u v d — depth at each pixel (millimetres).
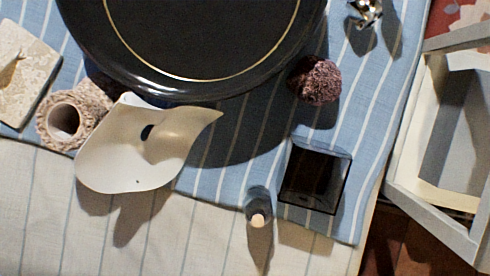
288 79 504
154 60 513
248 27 503
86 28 466
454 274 1159
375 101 520
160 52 511
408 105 888
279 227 554
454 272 1158
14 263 574
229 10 501
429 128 880
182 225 556
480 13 1054
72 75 528
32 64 517
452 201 900
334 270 560
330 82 470
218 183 541
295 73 492
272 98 524
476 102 770
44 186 554
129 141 483
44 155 550
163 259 563
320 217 544
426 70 863
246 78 496
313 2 467
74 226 562
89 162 447
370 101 521
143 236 561
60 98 432
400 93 519
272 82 522
